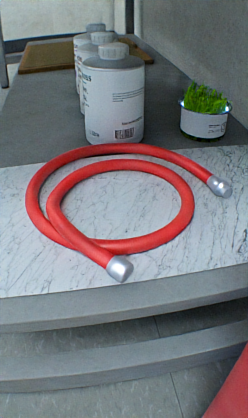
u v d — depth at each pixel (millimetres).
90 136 587
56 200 431
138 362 346
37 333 548
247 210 449
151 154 553
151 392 464
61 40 1407
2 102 1402
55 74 960
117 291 350
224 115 580
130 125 561
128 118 551
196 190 486
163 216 442
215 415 219
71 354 354
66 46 1220
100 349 359
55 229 398
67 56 1080
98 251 356
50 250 396
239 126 662
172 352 354
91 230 423
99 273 368
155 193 481
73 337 543
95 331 553
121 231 421
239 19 659
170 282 358
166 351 355
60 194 453
